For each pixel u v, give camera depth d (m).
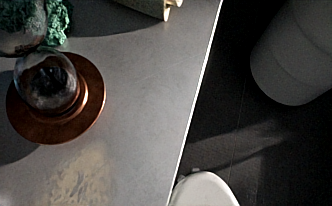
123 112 0.249
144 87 0.264
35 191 0.208
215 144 1.202
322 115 1.361
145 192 0.221
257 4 1.647
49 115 0.220
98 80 0.242
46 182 0.212
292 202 1.141
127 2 0.302
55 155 0.222
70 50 0.269
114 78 0.263
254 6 1.635
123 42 0.283
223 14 1.563
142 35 0.291
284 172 1.195
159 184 0.226
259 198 1.126
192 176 0.866
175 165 0.235
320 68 1.004
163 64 0.279
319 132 1.314
